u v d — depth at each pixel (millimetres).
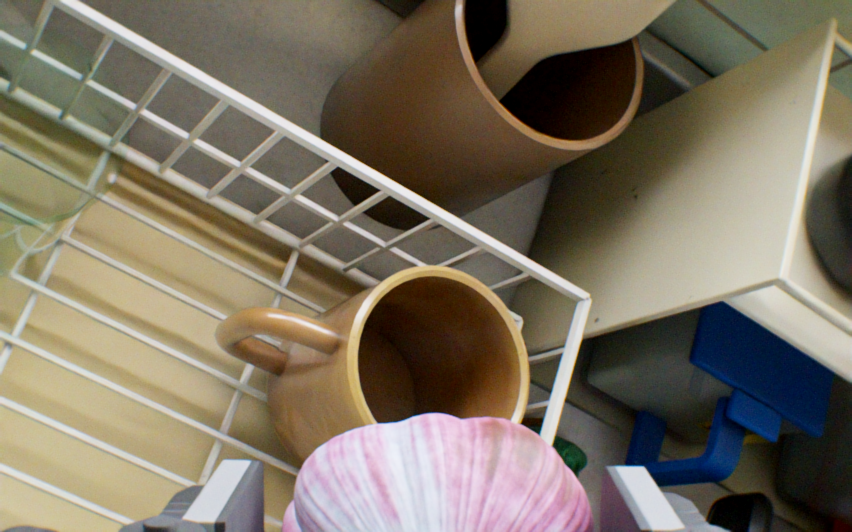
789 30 524
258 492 191
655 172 511
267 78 542
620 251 504
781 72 460
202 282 496
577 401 577
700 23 541
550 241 571
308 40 558
